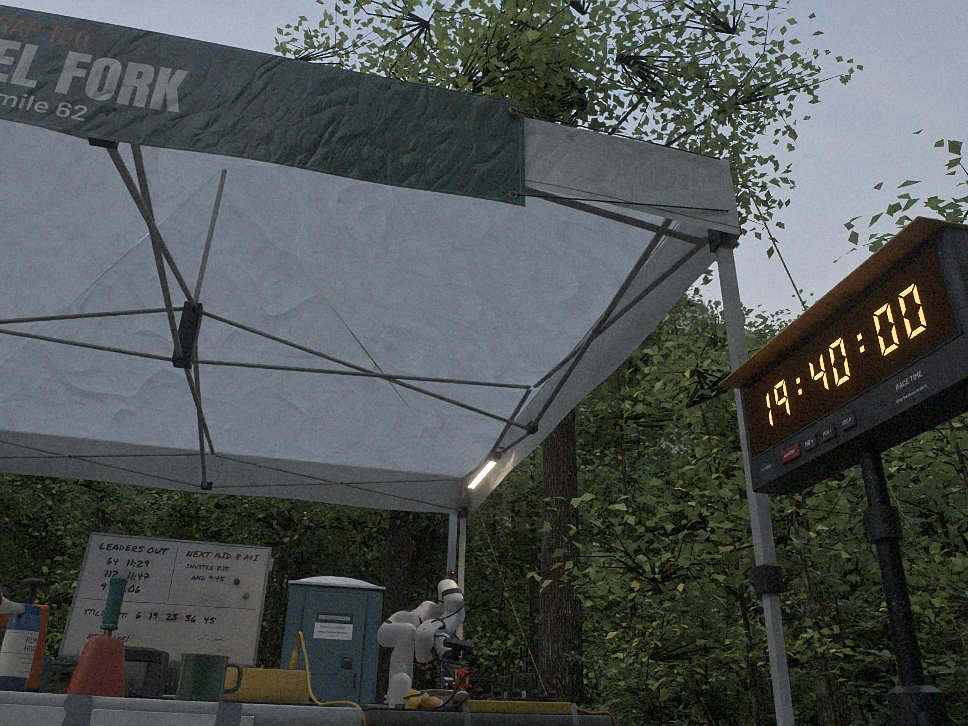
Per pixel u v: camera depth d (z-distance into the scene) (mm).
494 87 10785
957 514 7842
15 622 1337
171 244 3557
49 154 2779
